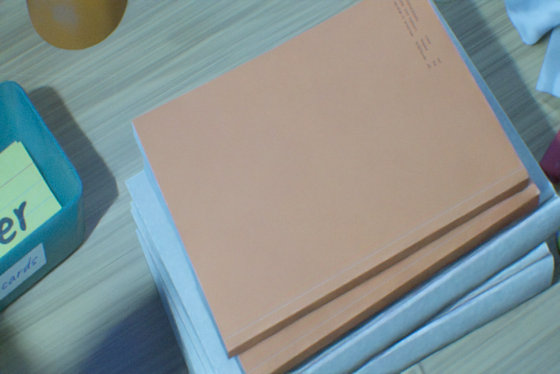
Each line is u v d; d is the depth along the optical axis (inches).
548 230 34.86
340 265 32.32
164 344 35.88
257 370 31.73
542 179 34.92
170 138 34.09
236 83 34.86
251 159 33.75
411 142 33.81
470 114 34.14
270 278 32.18
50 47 40.39
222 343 31.81
